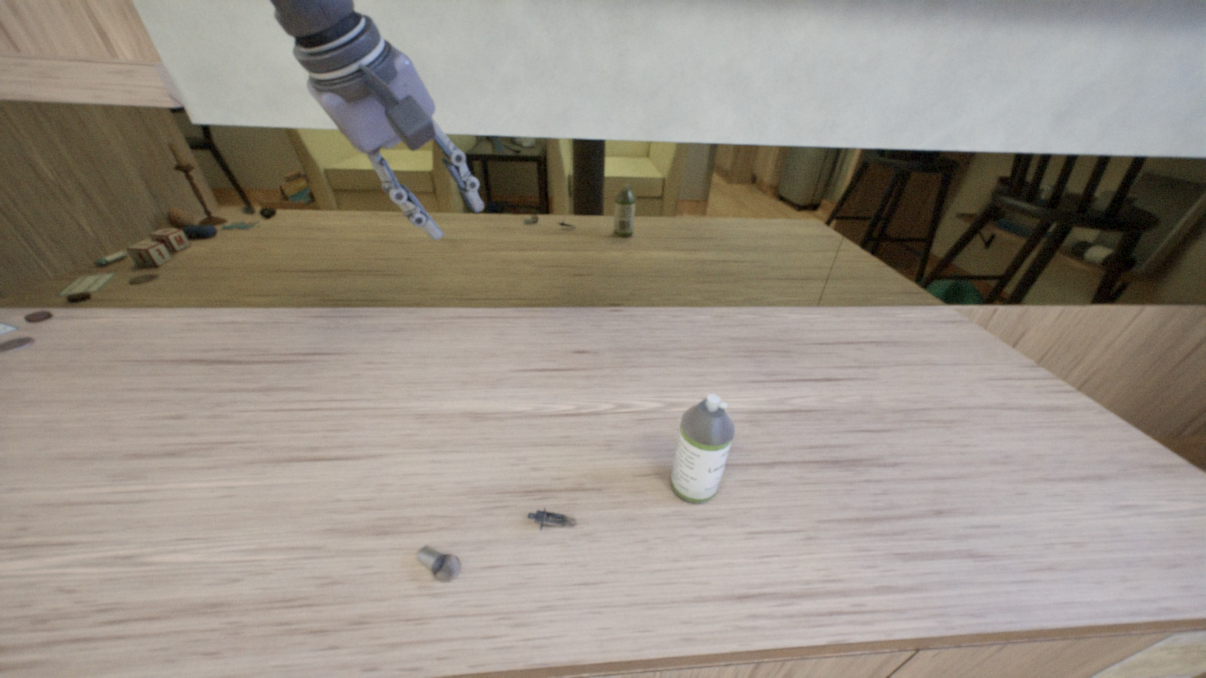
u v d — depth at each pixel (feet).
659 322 2.524
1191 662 1.561
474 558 1.298
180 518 1.368
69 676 1.026
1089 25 1.835
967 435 1.840
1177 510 1.565
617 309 2.634
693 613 1.195
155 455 1.568
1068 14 1.805
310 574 1.240
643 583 1.257
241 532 1.337
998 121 2.032
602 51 1.740
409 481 1.519
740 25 1.729
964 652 1.316
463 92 1.783
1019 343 3.084
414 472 1.552
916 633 1.180
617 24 1.693
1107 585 1.319
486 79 1.763
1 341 2.096
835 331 2.525
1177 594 1.307
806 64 1.828
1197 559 1.407
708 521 1.437
